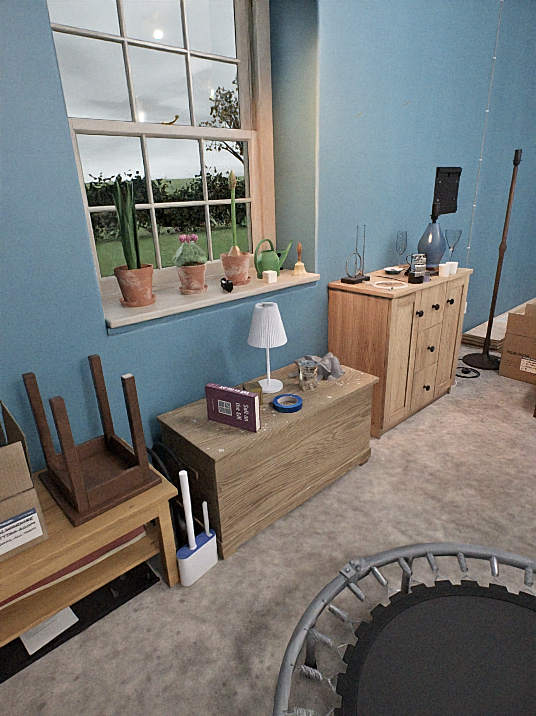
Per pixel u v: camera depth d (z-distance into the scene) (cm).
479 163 299.3
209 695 115.7
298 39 188.4
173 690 117.2
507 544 159.8
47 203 129.9
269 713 111.2
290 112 202.5
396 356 216.1
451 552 128.9
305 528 171.0
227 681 118.8
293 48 191.6
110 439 150.9
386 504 182.2
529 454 211.5
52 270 135.6
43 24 118.1
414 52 223.8
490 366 307.8
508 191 342.3
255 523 163.1
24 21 115.3
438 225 240.1
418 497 185.5
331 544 162.9
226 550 155.9
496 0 261.8
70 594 129.3
